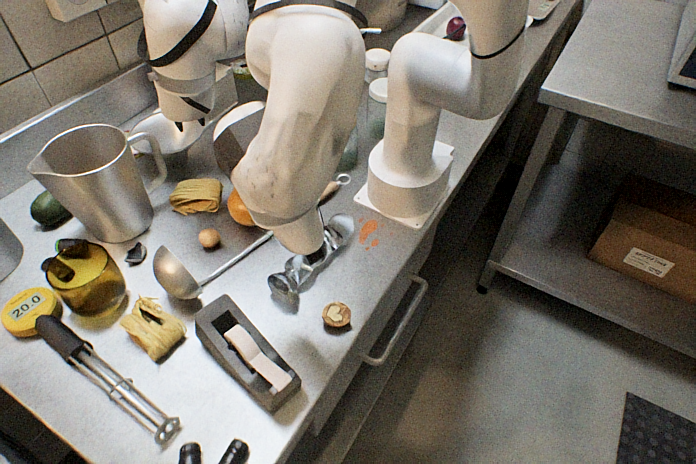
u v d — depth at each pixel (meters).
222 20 0.520
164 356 0.585
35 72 0.759
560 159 1.886
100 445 0.512
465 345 1.537
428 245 0.874
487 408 1.396
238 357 0.542
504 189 2.056
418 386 1.440
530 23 1.160
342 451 1.123
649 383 1.454
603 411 1.393
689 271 1.356
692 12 1.085
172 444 0.514
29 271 0.672
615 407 1.402
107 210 0.652
